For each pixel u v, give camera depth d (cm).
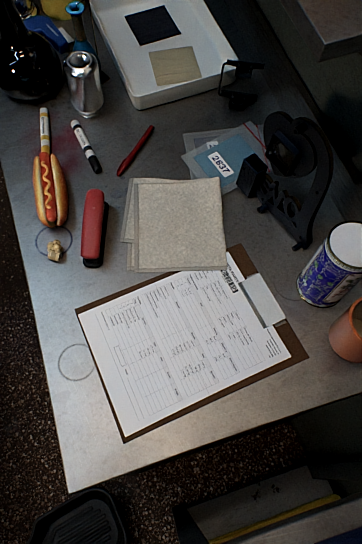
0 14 81.0
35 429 151.2
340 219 82.2
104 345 71.4
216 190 82.8
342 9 45.9
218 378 69.3
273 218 82.3
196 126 91.6
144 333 72.3
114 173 86.5
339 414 113.0
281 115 66.3
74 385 69.1
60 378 69.5
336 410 114.0
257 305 74.2
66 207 79.5
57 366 70.3
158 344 71.5
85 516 140.4
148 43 101.1
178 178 86.1
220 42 98.2
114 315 73.6
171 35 101.7
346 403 107.3
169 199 83.4
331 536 48.0
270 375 69.8
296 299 75.4
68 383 69.2
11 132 90.6
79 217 82.2
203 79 91.5
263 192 80.8
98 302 74.6
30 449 148.6
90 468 64.2
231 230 81.1
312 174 86.5
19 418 152.7
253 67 89.4
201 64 98.4
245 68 90.6
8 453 148.1
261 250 79.4
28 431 150.9
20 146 89.1
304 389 69.0
